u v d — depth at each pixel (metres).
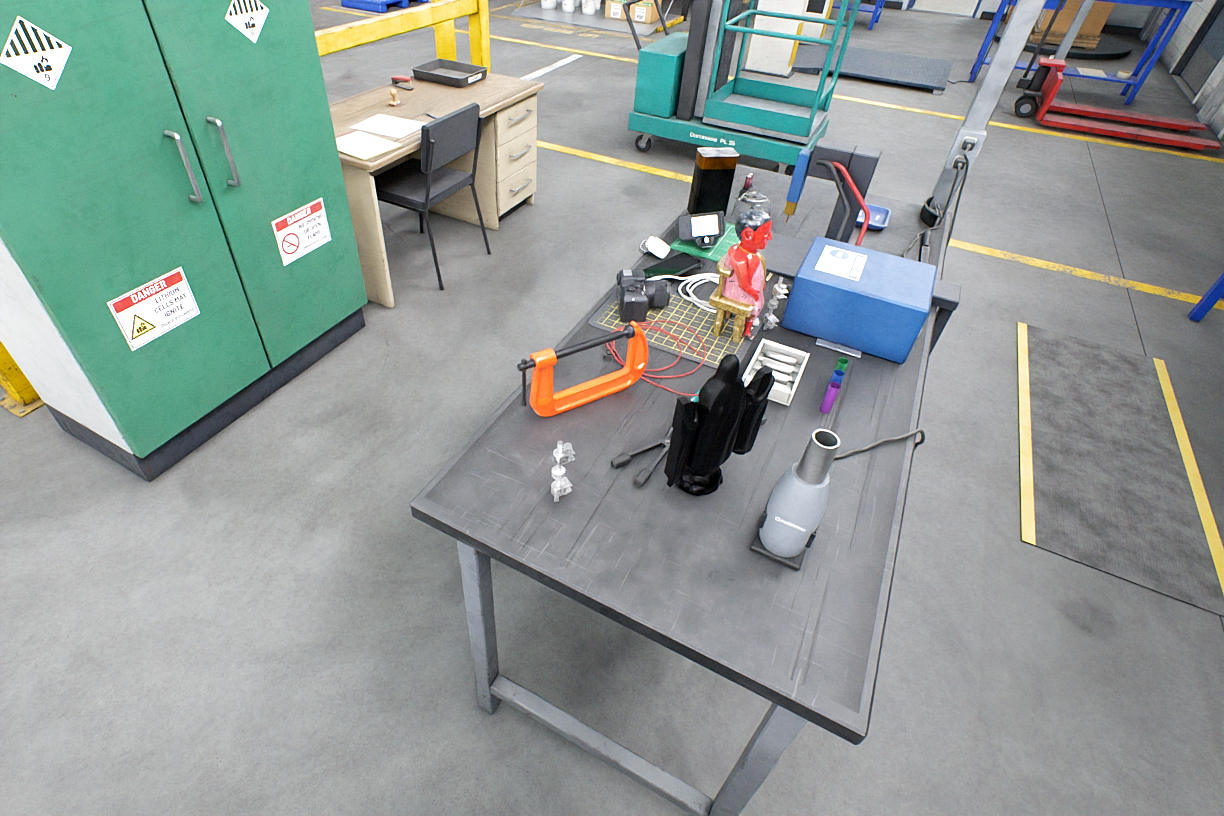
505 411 1.252
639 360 1.289
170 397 2.101
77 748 1.564
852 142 5.064
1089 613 1.940
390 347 2.831
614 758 1.425
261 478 2.234
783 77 6.454
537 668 1.753
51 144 1.566
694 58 4.162
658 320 1.498
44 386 2.156
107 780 1.514
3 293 1.806
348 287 2.682
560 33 7.635
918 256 1.797
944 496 2.276
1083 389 2.761
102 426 2.089
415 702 1.672
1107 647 1.858
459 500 1.080
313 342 2.678
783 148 4.154
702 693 1.716
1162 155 5.056
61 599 1.861
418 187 3.071
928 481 2.329
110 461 2.269
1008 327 3.119
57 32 1.502
